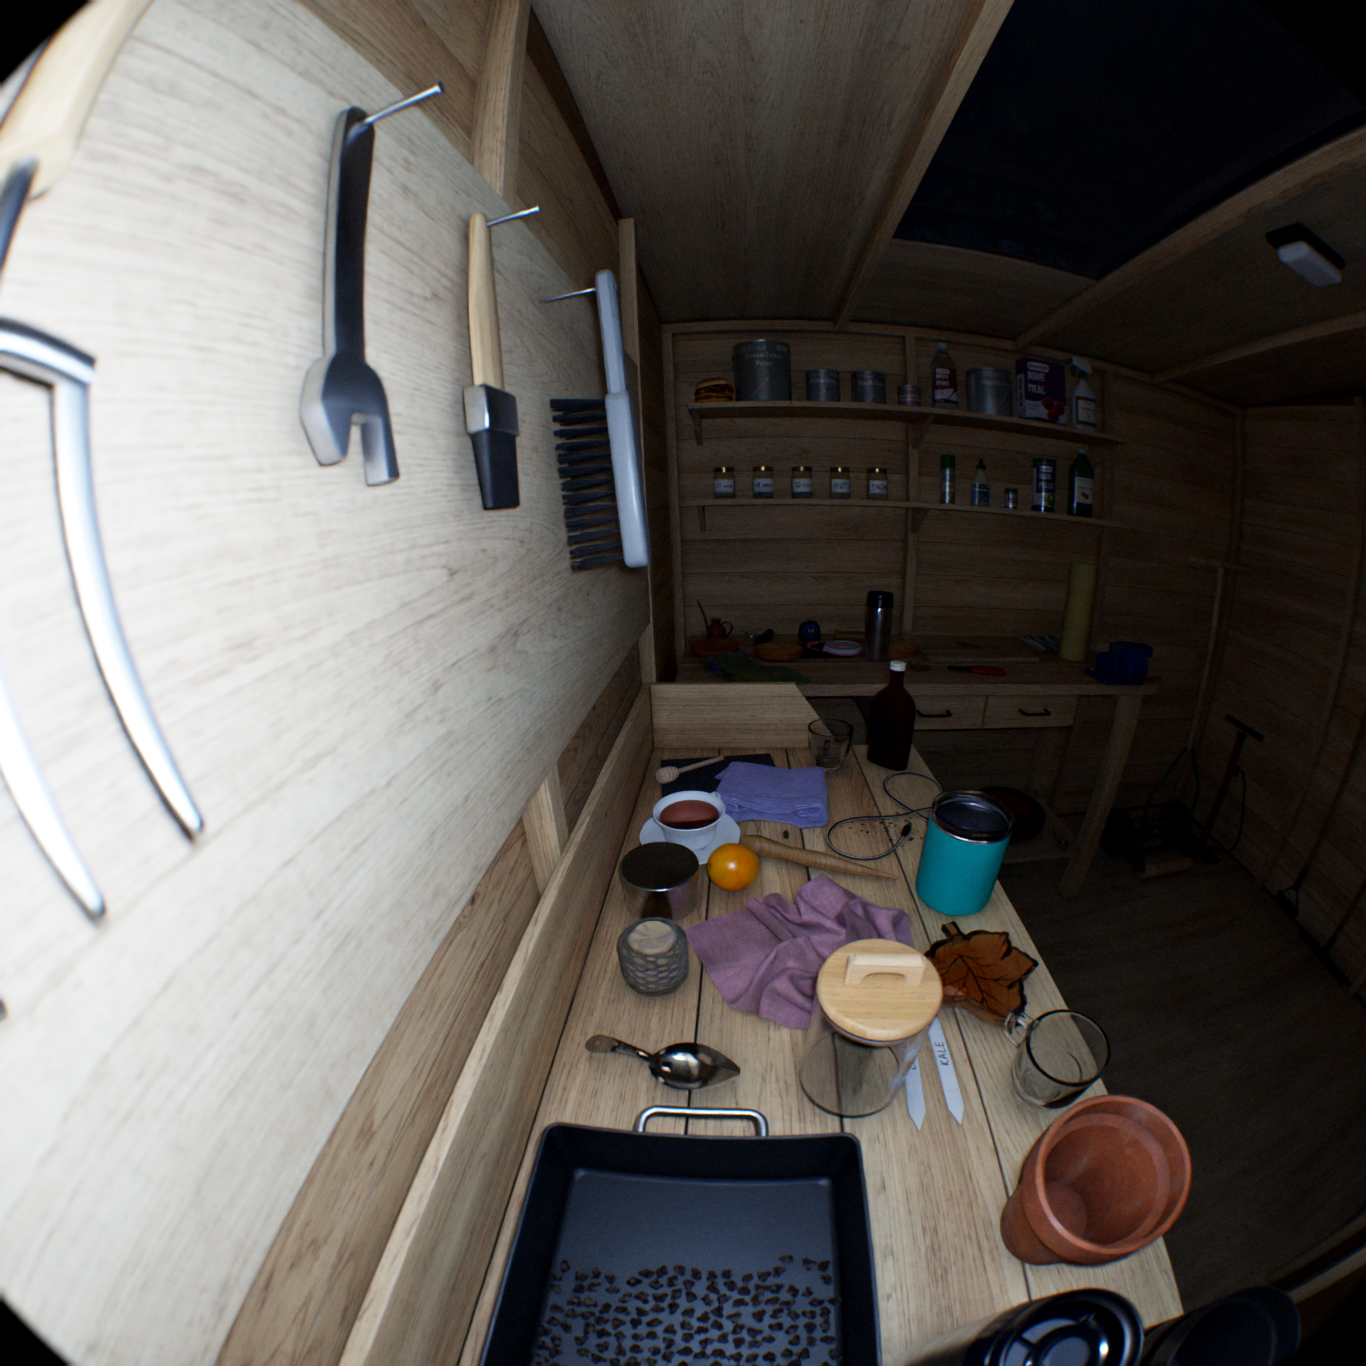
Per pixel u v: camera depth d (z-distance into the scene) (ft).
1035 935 4.750
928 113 1.521
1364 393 1.858
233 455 0.431
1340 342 1.550
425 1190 0.669
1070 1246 0.460
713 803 2.578
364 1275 0.528
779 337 5.046
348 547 0.661
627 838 2.615
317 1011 0.534
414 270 0.692
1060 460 5.084
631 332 3.144
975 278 3.440
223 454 0.416
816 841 2.509
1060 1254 0.475
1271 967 3.074
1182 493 4.884
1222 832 5.218
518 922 1.645
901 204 2.433
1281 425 3.464
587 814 2.020
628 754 2.753
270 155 0.305
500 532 1.181
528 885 1.755
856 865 2.224
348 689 0.676
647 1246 0.844
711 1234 0.873
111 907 0.279
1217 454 4.553
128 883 0.305
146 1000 0.289
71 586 0.256
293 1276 0.375
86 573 0.233
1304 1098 1.523
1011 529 5.483
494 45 0.781
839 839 2.508
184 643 0.396
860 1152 0.846
